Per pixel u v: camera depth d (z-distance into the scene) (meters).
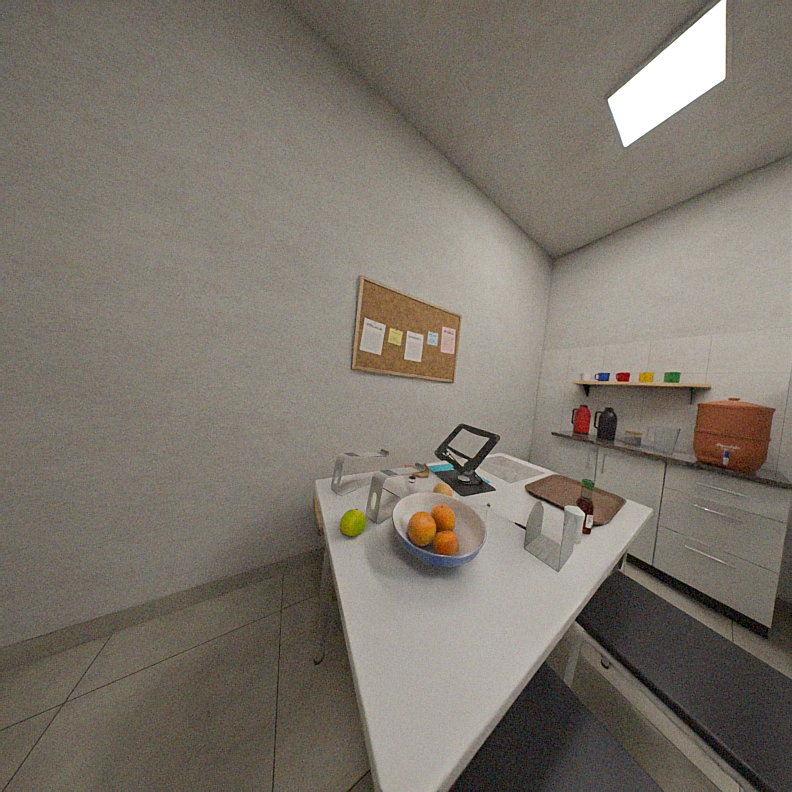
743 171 1.419
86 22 0.689
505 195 1.763
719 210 1.508
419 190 1.420
